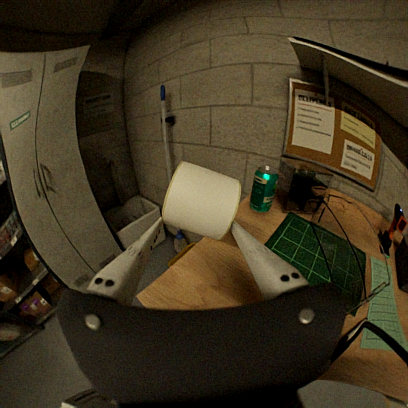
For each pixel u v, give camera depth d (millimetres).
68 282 612
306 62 195
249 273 241
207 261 266
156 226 120
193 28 307
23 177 224
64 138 436
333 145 335
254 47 295
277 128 454
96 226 779
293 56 236
